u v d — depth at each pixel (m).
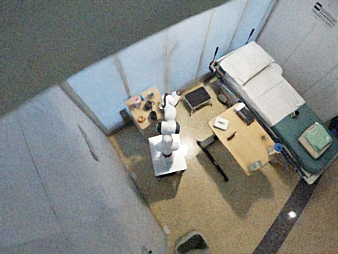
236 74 2.537
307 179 2.233
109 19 0.137
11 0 0.087
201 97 3.051
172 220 2.641
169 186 2.801
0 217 0.322
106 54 0.164
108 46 0.158
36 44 0.119
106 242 0.726
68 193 0.678
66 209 0.595
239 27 2.569
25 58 0.122
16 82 0.132
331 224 2.565
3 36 0.100
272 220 2.623
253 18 2.567
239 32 2.692
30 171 0.523
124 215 1.239
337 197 2.705
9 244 0.301
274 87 2.532
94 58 0.160
